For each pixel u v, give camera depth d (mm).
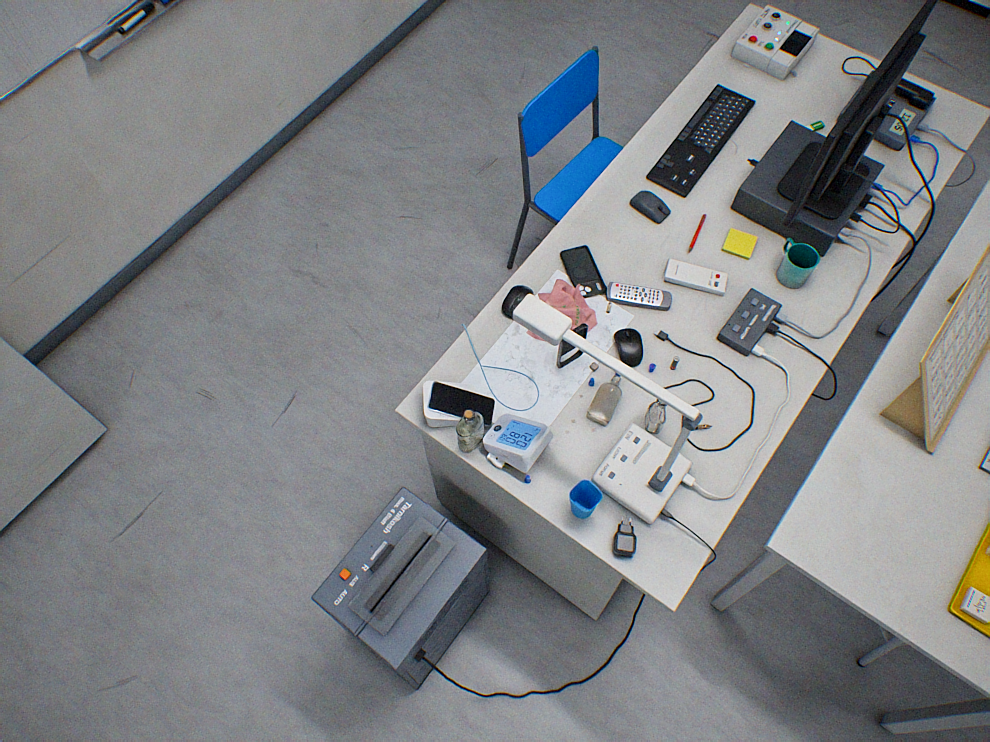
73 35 2339
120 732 2358
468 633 2465
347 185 3278
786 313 2092
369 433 2774
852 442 1926
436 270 3080
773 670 2403
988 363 2016
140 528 2635
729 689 2381
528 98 3480
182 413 2822
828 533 1826
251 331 2969
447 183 3274
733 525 2605
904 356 2029
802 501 1861
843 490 1872
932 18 3654
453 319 2978
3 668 2446
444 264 3092
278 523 2634
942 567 1788
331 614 1977
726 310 2099
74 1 2287
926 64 3525
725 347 2049
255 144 3246
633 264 2171
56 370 2909
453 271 3076
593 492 1810
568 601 2504
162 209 3022
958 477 1882
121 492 2693
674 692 2379
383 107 3471
